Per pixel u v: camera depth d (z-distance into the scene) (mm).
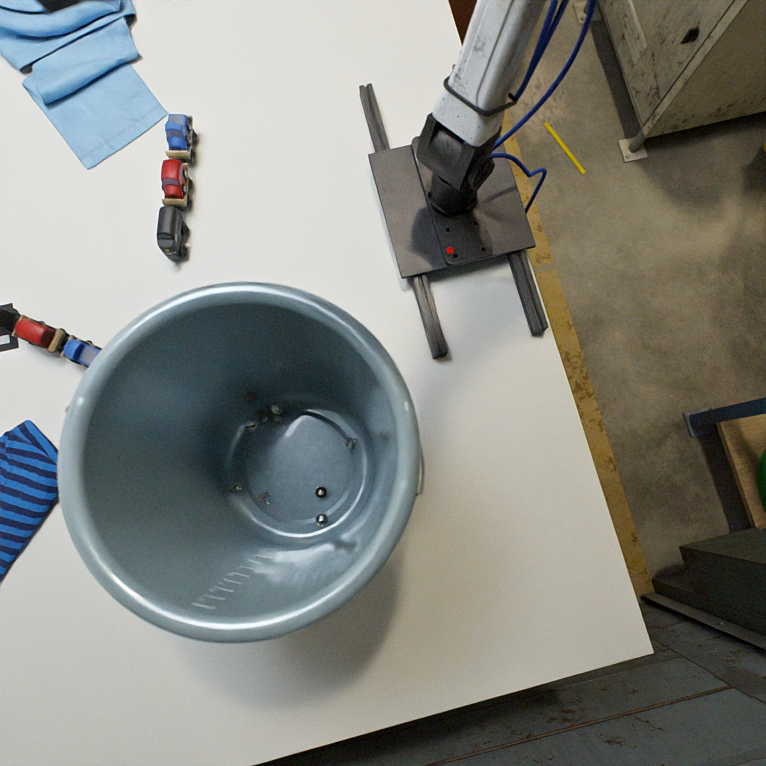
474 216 639
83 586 604
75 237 669
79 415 362
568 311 1467
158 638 595
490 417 638
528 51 1594
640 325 1463
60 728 580
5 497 600
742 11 1069
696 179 1532
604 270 1487
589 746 782
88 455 370
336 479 620
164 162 635
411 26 721
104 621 598
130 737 579
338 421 634
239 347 465
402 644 597
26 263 664
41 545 610
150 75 706
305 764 933
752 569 962
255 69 709
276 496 616
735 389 1437
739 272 1489
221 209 677
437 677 591
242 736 580
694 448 1411
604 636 600
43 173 683
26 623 597
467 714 973
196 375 471
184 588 381
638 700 879
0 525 594
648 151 1545
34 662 591
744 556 996
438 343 634
